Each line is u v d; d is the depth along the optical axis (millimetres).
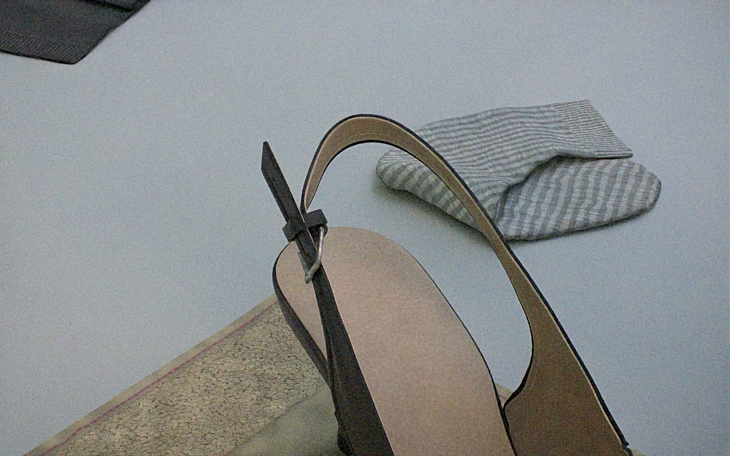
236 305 708
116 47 897
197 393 654
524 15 921
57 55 885
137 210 768
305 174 791
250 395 653
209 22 919
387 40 900
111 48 896
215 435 634
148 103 848
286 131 823
